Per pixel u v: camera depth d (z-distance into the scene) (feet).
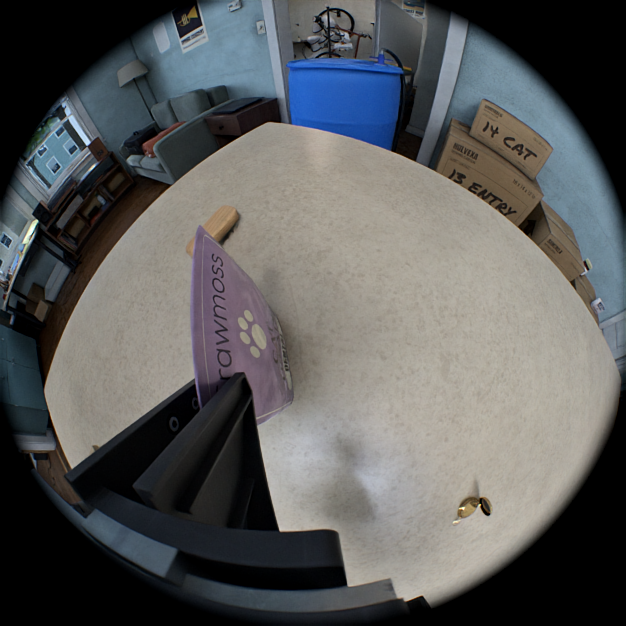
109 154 3.845
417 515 0.473
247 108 3.123
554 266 0.817
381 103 1.731
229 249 0.940
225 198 1.088
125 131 4.353
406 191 1.035
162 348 0.782
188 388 0.237
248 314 0.425
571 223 1.584
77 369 0.748
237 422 0.211
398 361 0.718
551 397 0.543
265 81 3.049
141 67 2.213
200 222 1.032
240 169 1.198
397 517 0.483
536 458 0.437
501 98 1.130
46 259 3.783
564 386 0.539
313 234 0.939
